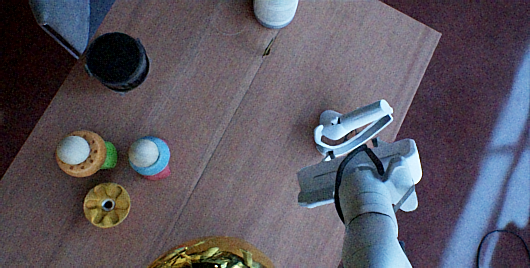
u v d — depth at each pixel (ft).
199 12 2.971
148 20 2.915
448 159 6.748
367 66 3.071
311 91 2.987
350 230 1.853
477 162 6.804
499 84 7.072
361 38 3.099
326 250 2.828
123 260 2.656
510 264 6.610
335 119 2.828
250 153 2.863
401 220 6.495
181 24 2.941
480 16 7.227
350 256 1.669
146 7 2.928
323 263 2.812
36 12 3.937
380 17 3.145
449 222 6.588
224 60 2.941
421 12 7.094
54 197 2.661
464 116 6.900
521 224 6.736
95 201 2.631
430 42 3.166
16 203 2.628
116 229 2.679
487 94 7.015
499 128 6.947
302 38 3.040
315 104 2.976
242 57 2.961
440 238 6.530
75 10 4.396
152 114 2.820
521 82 7.131
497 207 6.729
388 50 3.112
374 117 2.758
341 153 2.917
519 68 7.168
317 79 3.007
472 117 6.915
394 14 3.164
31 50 6.178
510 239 6.674
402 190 2.161
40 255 2.599
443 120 6.841
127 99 2.814
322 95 2.993
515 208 6.766
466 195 6.693
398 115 3.043
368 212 1.882
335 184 2.248
